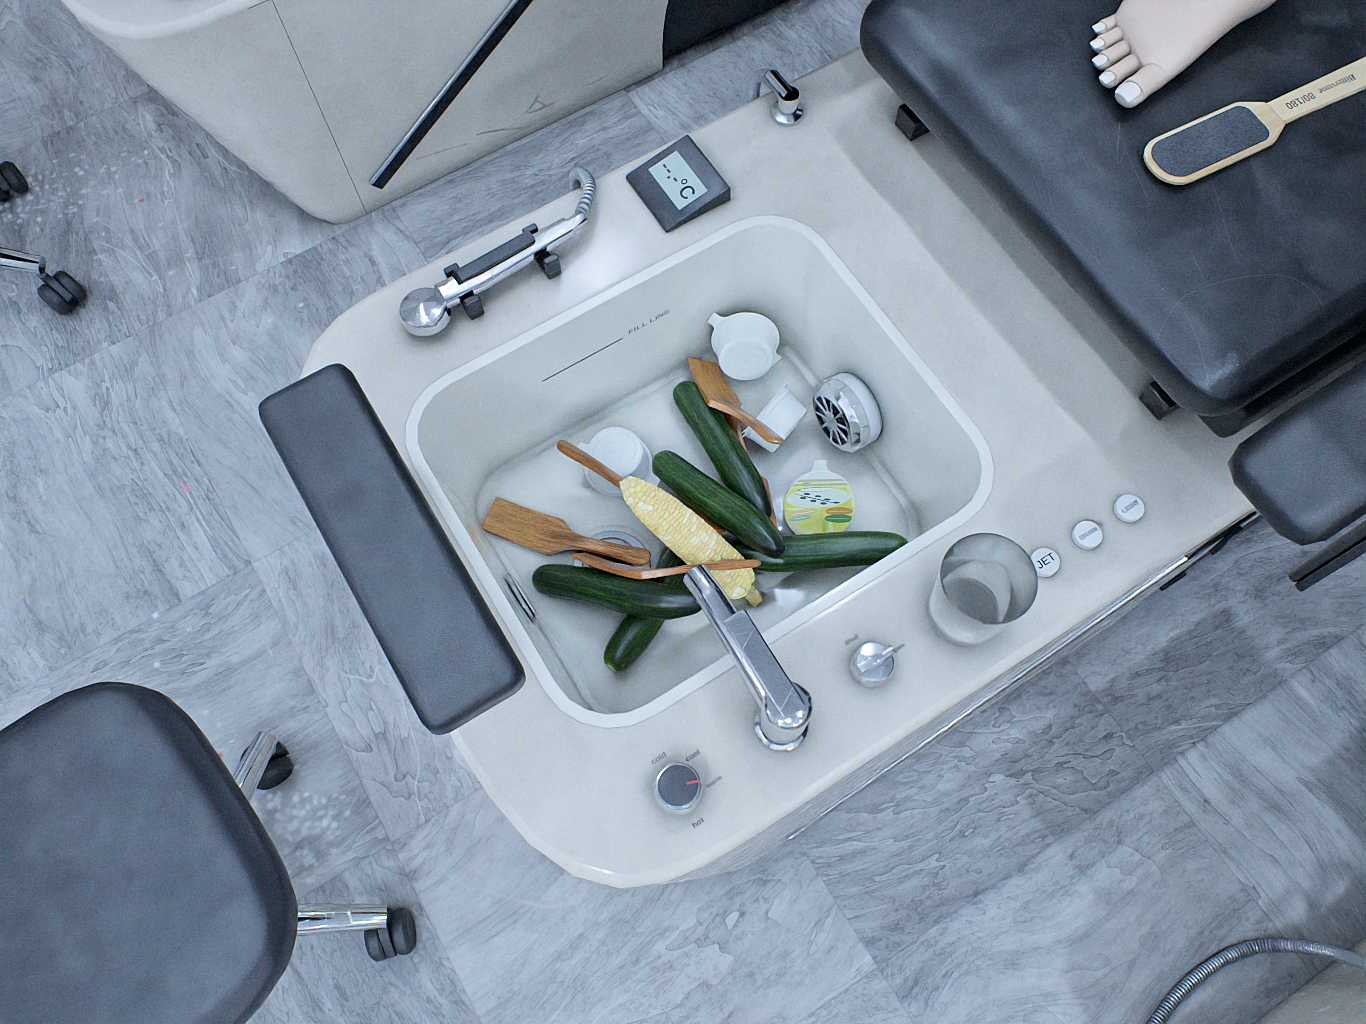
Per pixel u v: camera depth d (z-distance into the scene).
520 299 1.127
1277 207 0.955
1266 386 0.920
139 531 1.488
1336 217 0.945
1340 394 0.761
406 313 1.087
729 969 1.270
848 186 1.176
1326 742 1.360
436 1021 1.253
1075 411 1.070
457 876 1.313
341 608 1.442
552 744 0.953
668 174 1.168
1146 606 1.429
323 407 0.888
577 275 1.137
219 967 0.920
